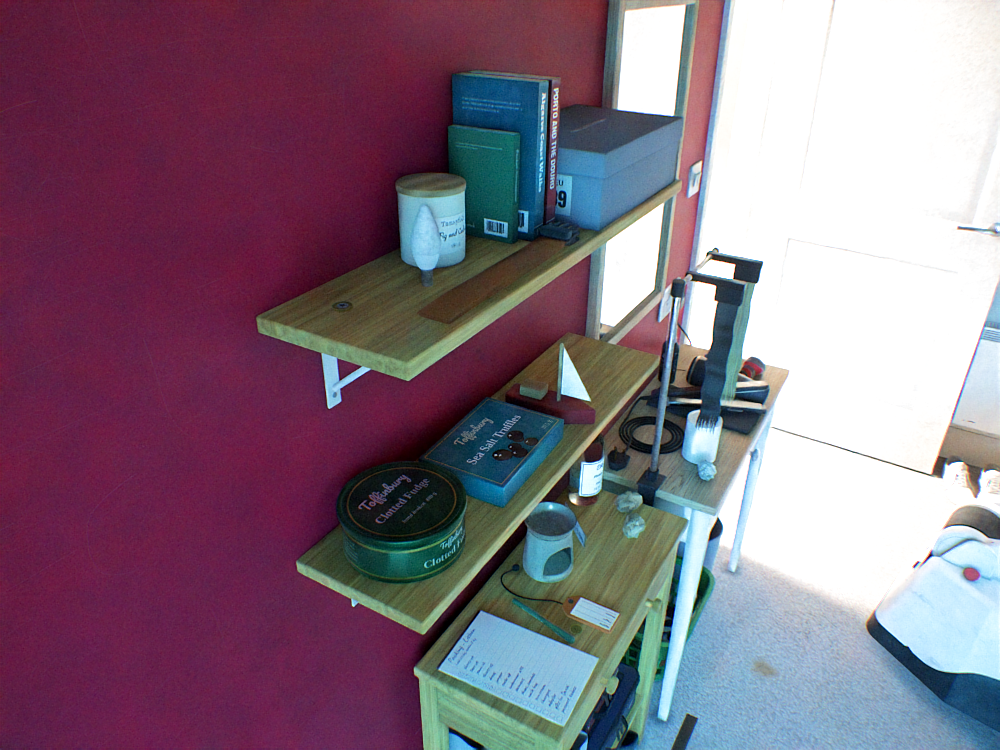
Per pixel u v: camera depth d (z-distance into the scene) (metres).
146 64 0.604
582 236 1.012
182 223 0.676
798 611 2.348
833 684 2.105
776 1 2.613
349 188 0.858
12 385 0.577
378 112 0.867
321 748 1.123
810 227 2.834
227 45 0.667
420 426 1.132
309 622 1.012
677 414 1.929
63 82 0.550
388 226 0.939
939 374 2.790
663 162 1.190
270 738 1.001
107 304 0.632
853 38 2.500
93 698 0.723
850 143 2.640
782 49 2.679
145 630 0.761
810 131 2.702
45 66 0.536
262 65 0.706
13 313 0.564
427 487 0.974
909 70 2.448
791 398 3.161
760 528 2.695
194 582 0.806
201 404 0.751
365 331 0.752
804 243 2.879
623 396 1.311
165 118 0.633
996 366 2.771
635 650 2.059
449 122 0.993
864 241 2.748
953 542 2.005
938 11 2.336
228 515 0.825
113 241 0.622
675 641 1.856
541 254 0.923
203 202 0.690
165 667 0.799
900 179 2.599
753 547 2.607
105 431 0.662
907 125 2.518
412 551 0.894
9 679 0.637
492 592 1.417
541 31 1.136
